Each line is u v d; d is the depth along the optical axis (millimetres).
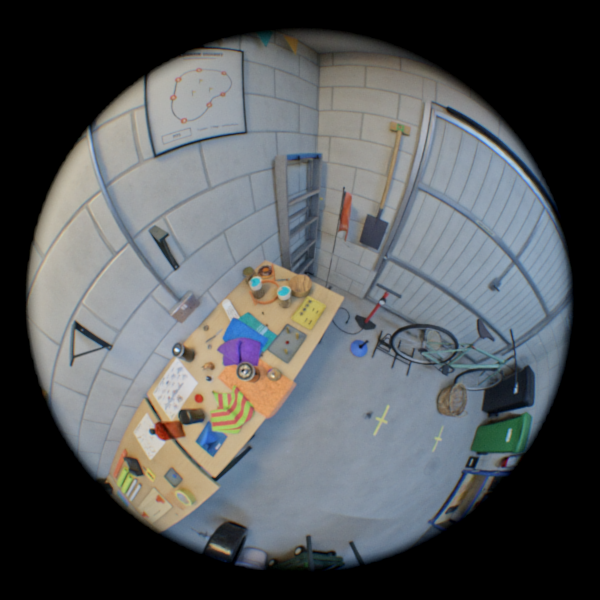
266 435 985
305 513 449
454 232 696
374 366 1335
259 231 866
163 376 574
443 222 715
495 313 694
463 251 718
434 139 334
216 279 756
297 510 478
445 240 790
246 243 826
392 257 1198
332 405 1149
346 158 779
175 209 389
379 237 1072
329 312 820
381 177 761
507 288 497
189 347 688
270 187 734
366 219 1027
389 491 505
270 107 345
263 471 764
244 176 558
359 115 458
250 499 535
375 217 978
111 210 164
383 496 478
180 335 664
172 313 543
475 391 921
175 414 470
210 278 716
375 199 915
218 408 529
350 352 1430
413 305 1417
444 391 978
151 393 502
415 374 1239
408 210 829
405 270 1216
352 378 1283
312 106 472
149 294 437
